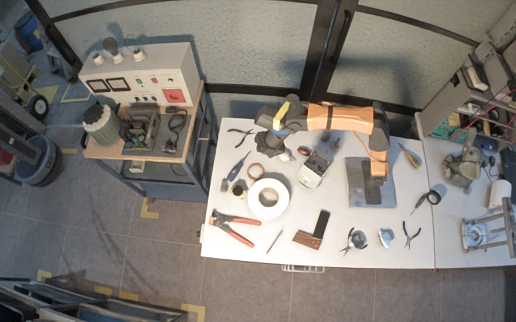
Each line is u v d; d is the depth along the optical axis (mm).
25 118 1659
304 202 994
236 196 947
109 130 915
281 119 704
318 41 898
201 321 1500
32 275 1534
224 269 1605
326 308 1533
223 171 1029
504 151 1056
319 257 931
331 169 1038
